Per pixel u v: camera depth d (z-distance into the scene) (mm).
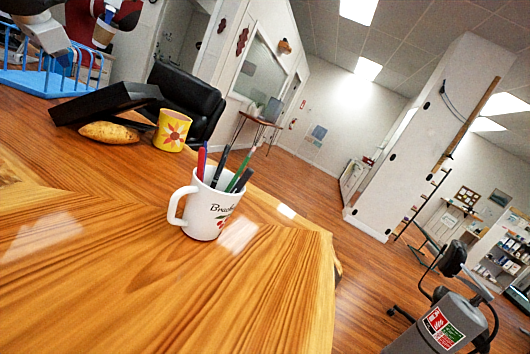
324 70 5547
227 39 1952
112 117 443
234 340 192
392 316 1440
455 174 4959
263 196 544
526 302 2919
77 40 856
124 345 148
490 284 3237
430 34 2469
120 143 418
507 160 4498
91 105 359
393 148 2559
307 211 2577
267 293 264
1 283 138
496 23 1753
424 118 2379
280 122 5658
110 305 168
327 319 267
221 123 2750
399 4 2272
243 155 3549
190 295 213
